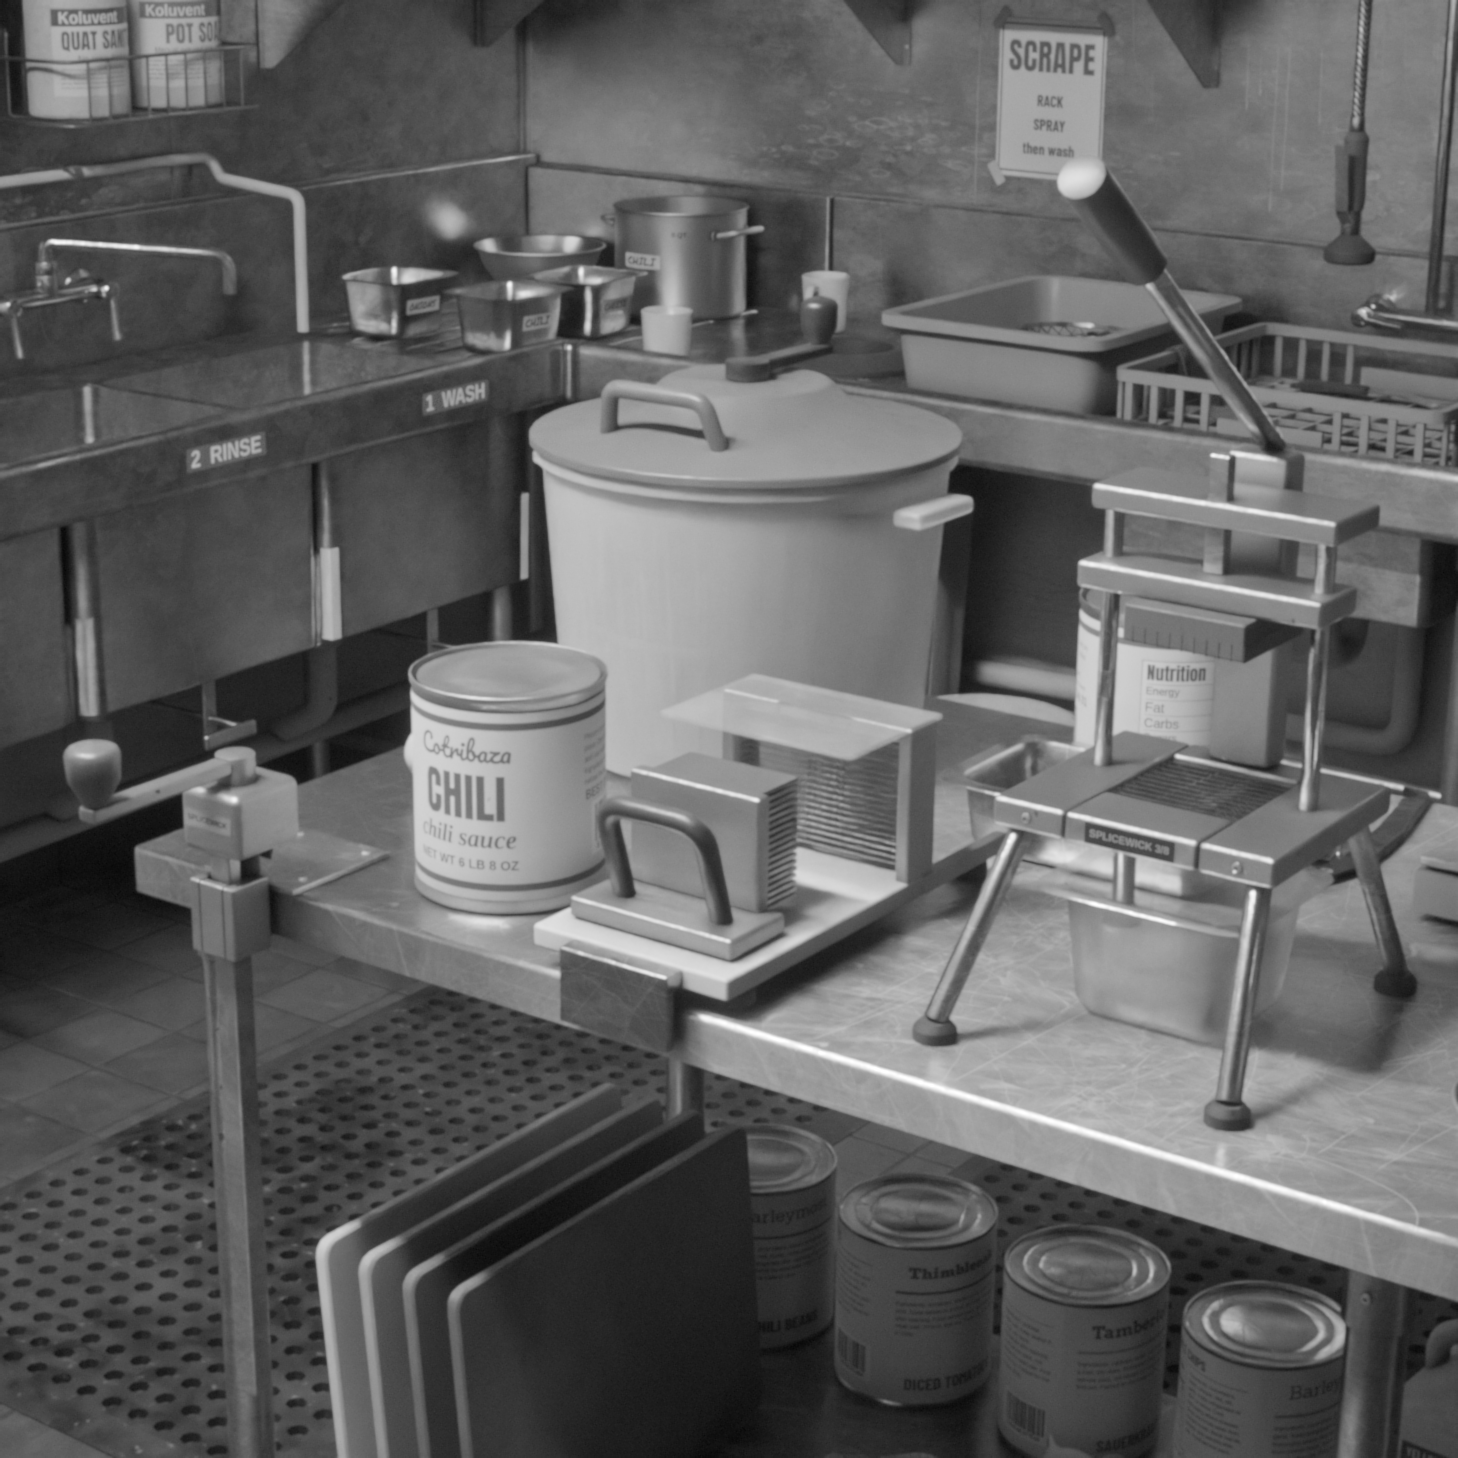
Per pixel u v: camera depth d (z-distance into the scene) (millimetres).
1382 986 2132
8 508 3658
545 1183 2646
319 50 4933
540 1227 2566
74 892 4774
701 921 2126
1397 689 4581
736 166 5157
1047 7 4718
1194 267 4645
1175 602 2013
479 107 5298
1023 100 4784
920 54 4880
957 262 4901
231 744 4657
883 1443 2758
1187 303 1890
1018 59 4771
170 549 3969
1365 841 2074
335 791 2546
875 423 2563
